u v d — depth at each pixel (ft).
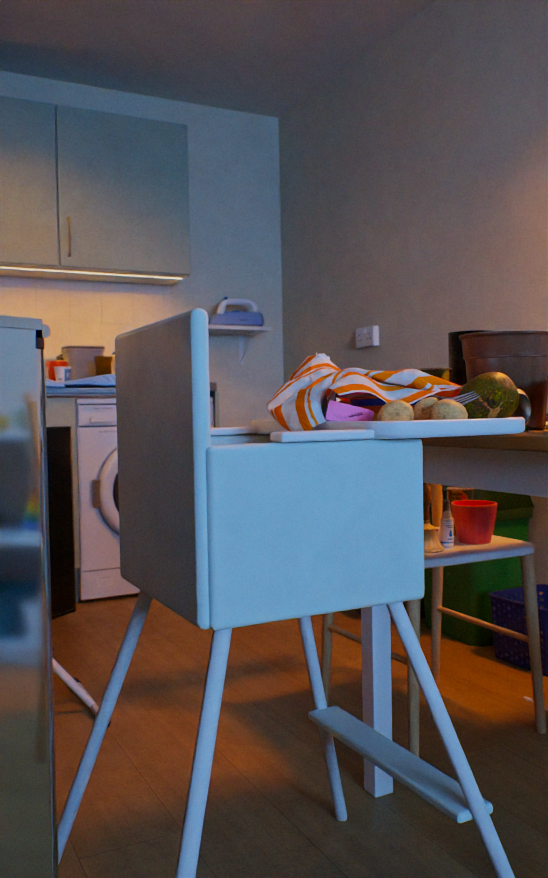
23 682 2.555
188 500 2.999
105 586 10.748
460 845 4.601
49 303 12.107
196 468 2.934
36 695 2.593
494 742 6.001
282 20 10.397
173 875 4.357
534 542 8.714
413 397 3.588
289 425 3.625
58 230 11.213
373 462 3.247
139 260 11.696
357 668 7.771
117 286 12.586
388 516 3.285
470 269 9.517
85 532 10.603
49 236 11.097
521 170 8.722
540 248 8.507
